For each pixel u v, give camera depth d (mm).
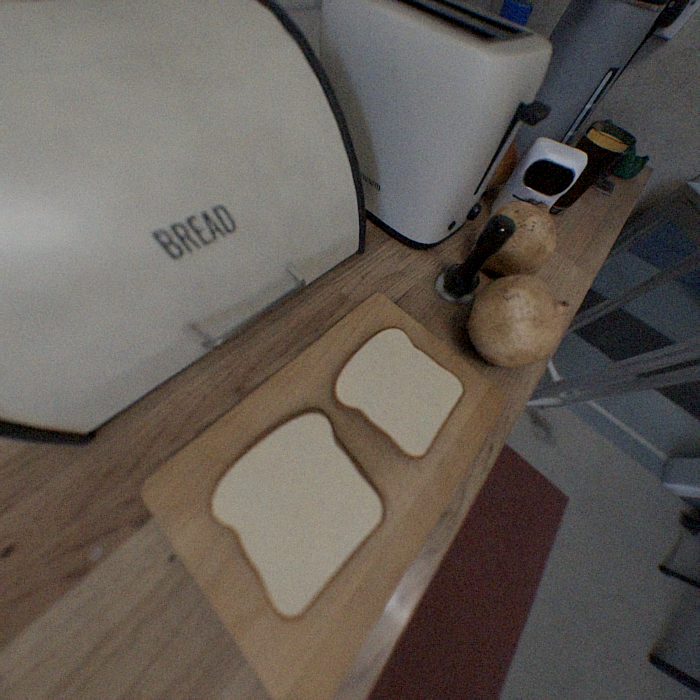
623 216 472
